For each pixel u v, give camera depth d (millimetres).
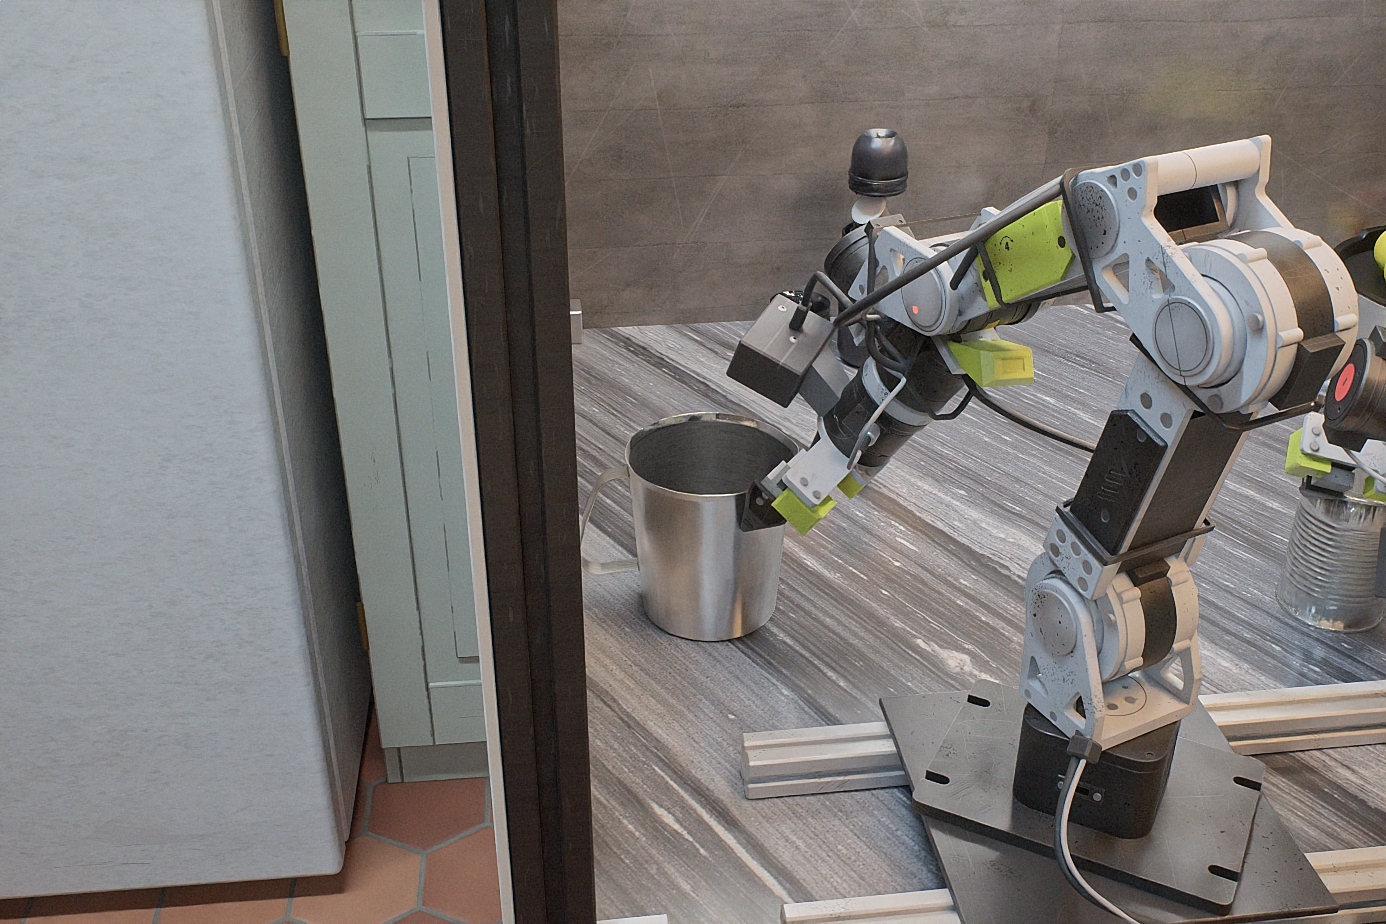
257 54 1489
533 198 529
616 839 867
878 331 856
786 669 1012
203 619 1569
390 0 1460
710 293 1515
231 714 1635
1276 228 661
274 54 1582
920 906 784
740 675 1006
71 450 1454
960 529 1175
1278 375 630
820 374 925
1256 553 1146
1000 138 1474
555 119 516
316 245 1569
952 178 1488
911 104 1444
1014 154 1484
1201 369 640
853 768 902
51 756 1637
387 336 1631
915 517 1191
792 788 896
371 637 1828
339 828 1764
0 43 1257
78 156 1312
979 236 692
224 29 1341
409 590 1799
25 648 1563
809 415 1348
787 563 1130
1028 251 739
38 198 1327
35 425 1437
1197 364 641
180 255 1368
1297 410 666
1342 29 1465
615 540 1157
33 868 1714
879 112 1443
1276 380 632
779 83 1415
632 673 1007
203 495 1495
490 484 585
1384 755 937
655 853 857
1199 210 702
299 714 1646
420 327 1637
